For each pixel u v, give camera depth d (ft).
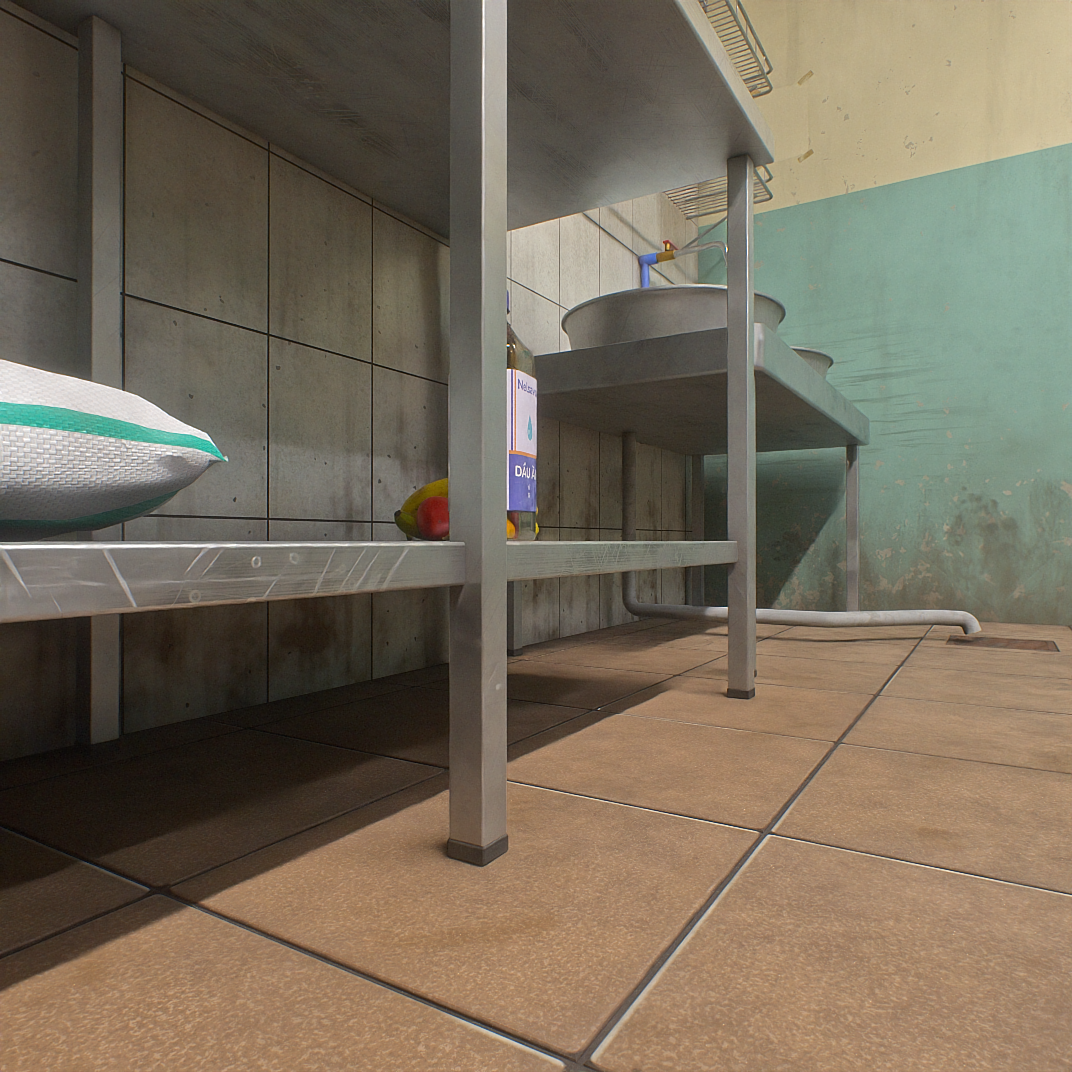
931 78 7.004
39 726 2.571
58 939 1.382
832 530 7.442
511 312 5.057
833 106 7.455
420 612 4.257
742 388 3.474
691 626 6.407
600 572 2.295
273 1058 1.065
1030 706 3.321
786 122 7.693
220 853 1.762
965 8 6.862
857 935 1.396
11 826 1.932
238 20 2.582
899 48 7.147
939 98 6.969
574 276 5.806
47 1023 1.142
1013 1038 1.107
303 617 3.544
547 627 5.446
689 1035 1.114
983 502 6.770
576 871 1.664
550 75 2.887
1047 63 6.535
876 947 1.355
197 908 1.513
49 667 2.598
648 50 2.740
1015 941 1.375
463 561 1.709
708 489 8.105
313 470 3.598
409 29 2.627
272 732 2.875
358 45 2.712
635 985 1.242
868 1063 1.054
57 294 2.624
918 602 7.039
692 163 3.561
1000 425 6.705
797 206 7.632
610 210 6.345
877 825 1.935
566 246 5.700
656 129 3.266
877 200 7.241
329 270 3.687
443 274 4.441
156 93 2.934
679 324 4.396
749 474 3.475
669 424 5.737
